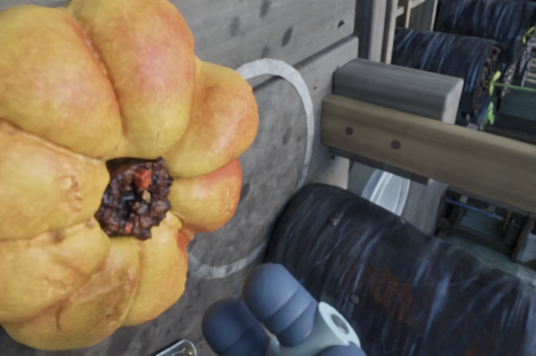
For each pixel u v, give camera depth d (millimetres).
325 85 254
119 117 105
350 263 215
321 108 259
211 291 227
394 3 402
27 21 88
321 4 222
